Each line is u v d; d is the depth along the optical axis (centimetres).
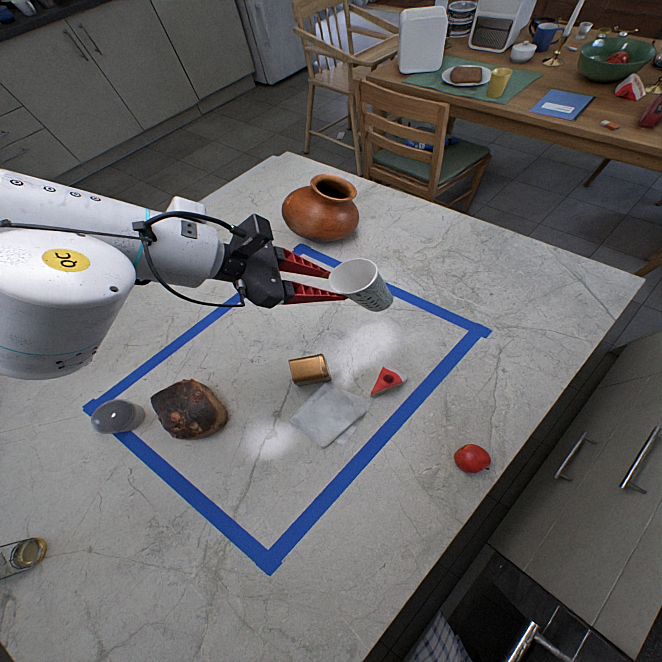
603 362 153.7
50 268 26.7
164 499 76.8
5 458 84.0
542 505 102.8
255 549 70.8
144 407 87.9
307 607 65.5
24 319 27.4
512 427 79.0
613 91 134.5
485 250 105.3
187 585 68.6
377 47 167.7
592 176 201.5
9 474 82.0
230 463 79.6
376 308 59.1
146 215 35.5
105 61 209.8
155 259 36.0
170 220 37.1
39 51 187.2
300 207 96.6
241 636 64.1
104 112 226.8
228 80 270.8
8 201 28.6
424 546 69.0
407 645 111.7
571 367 85.1
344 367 89.4
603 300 93.7
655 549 61.3
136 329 100.0
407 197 119.3
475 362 87.5
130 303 104.9
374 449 78.8
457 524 70.4
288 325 97.0
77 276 27.5
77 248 29.1
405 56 144.1
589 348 87.2
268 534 72.0
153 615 66.6
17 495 79.5
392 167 163.0
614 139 121.4
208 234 39.1
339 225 99.0
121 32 206.1
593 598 64.1
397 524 71.2
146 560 71.2
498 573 90.7
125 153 258.7
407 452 78.0
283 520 73.1
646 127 122.2
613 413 109.9
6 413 89.8
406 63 146.6
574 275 98.4
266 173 131.4
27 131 205.8
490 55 155.1
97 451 83.2
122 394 90.1
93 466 81.5
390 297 58.9
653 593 55.6
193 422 76.6
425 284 100.6
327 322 96.5
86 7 186.7
